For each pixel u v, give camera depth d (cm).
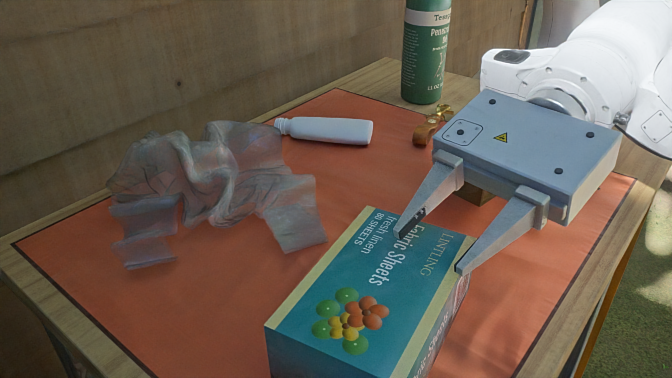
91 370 42.1
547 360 40.0
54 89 60.9
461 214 56.0
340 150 68.6
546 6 97.0
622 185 60.2
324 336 34.6
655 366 133.9
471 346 41.1
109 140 69.1
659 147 47.5
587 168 38.4
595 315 87.4
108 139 69.0
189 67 74.3
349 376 33.4
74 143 64.5
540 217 38.4
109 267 49.8
